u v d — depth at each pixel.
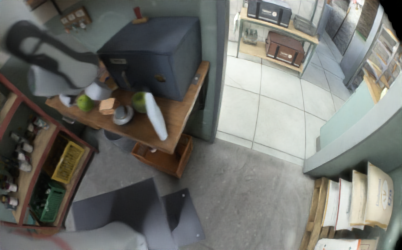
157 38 0.391
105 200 0.434
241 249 0.918
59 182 1.318
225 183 1.179
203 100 0.844
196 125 1.195
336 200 0.644
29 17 0.112
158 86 0.503
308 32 0.949
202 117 1.053
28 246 0.084
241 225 1.006
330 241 0.511
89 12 0.528
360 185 0.414
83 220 0.414
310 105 1.284
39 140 0.974
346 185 0.570
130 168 1.394
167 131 0.492
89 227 0.401
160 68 0.418
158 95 0.553
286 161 1.127
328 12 1.079
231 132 1.356
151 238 0.364
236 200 1.101
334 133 0.794
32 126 0.937
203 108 0.911
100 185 1.374
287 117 1.295
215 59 0.584
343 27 1.166
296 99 1.354
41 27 0.142
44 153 0.918
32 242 0.098
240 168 1.204
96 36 0.687
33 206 1.070
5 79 0.487
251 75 1.604
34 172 0.849
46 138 0.958
